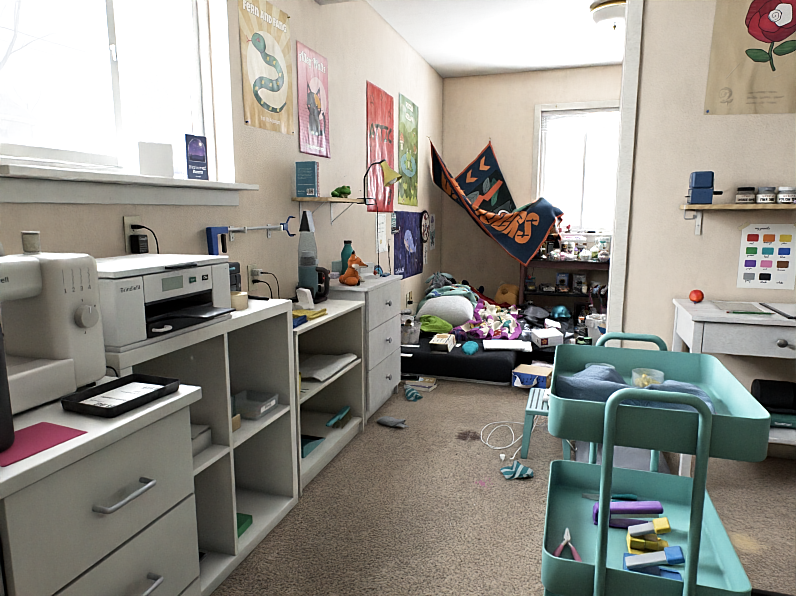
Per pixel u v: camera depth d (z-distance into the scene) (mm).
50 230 1469
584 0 3496
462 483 2191
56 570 815
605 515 916
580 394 1068
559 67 5133
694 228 2398
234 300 1706
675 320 2431
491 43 4396
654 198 2429
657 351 1250
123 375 1211
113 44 1742
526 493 2114
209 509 1676
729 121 2297
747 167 2302
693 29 2287
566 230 5465
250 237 2379
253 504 1968
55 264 1001
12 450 806
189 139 2012
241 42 2244
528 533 1852
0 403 785
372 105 3691
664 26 2318
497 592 1566
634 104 2387
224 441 1618
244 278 2351
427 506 2021
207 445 1601
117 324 1198
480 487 2160
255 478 2052
